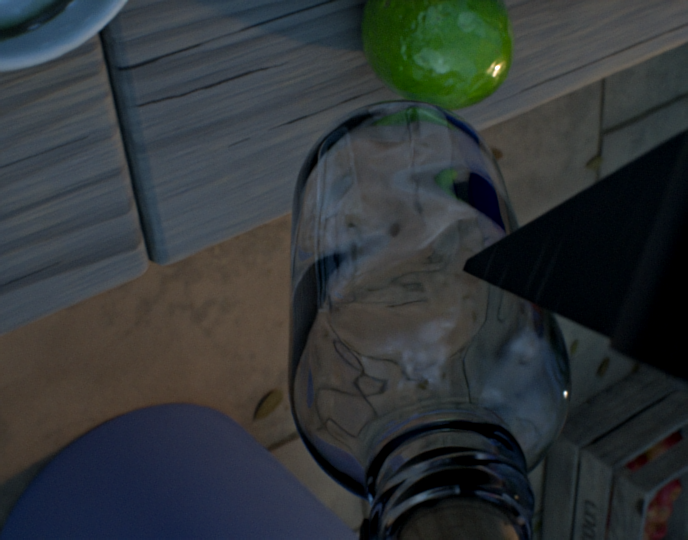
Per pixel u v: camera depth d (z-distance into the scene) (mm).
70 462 1412
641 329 64
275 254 1527
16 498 1422
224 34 330
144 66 317
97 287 341
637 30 456
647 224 83
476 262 128
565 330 2083
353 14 357
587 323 88
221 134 345
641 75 1887
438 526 112
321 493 1823
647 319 64
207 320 1500
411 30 329
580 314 90
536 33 418
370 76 374
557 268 100
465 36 331
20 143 303
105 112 316
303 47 350
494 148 1724
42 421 1396
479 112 416
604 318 85
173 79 325
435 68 334
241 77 340
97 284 340
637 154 1982
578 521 2211
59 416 1410
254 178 361
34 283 326
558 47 429
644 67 1883
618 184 92
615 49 452
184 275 1441
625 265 84
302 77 355
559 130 1808
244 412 1625
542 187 1845
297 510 1339
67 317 1352
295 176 372
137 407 1487
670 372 62
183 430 1453
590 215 96
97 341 1397
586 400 2248
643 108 1934
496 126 1705
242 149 353
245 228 368
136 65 315
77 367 1394
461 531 110
